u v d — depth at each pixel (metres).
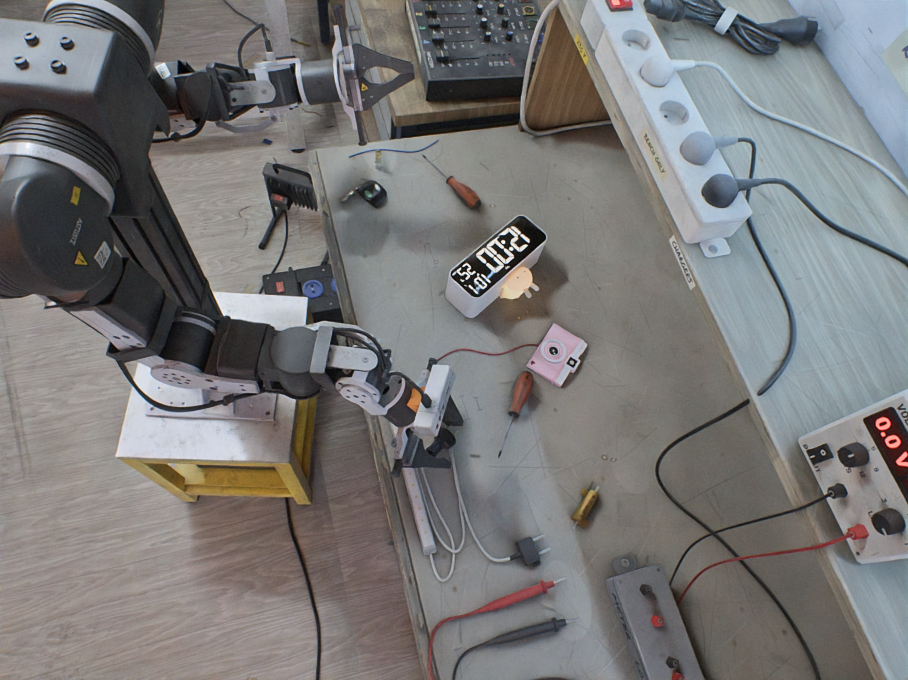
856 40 0.872
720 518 0.921
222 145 2.053
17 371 1.659
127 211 0.646
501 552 0.858
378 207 1.068
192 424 1.196
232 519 1.578
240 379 0.725
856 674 0.855
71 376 1.673
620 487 0.920
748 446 0.976
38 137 0.543
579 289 1.054
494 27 1.224
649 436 0.960
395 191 1.087
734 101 0.859
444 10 1.225
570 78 1.091
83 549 1.505
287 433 1.213
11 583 1.455
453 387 0.949
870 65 0.860
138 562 1.509
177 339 0.718
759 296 0.726
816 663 0.854
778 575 0.897
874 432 0.552
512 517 0.880
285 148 2.082
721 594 0.875
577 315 1.033
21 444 1.584
